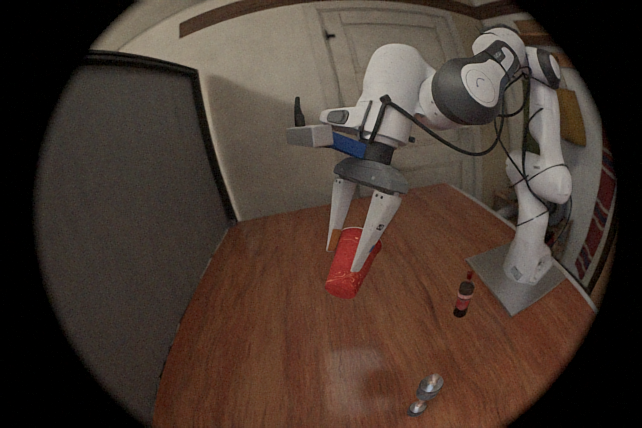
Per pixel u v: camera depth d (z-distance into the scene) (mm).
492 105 227
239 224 1395
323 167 1513
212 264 1021
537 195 493
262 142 1408
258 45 1149
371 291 719
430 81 278
